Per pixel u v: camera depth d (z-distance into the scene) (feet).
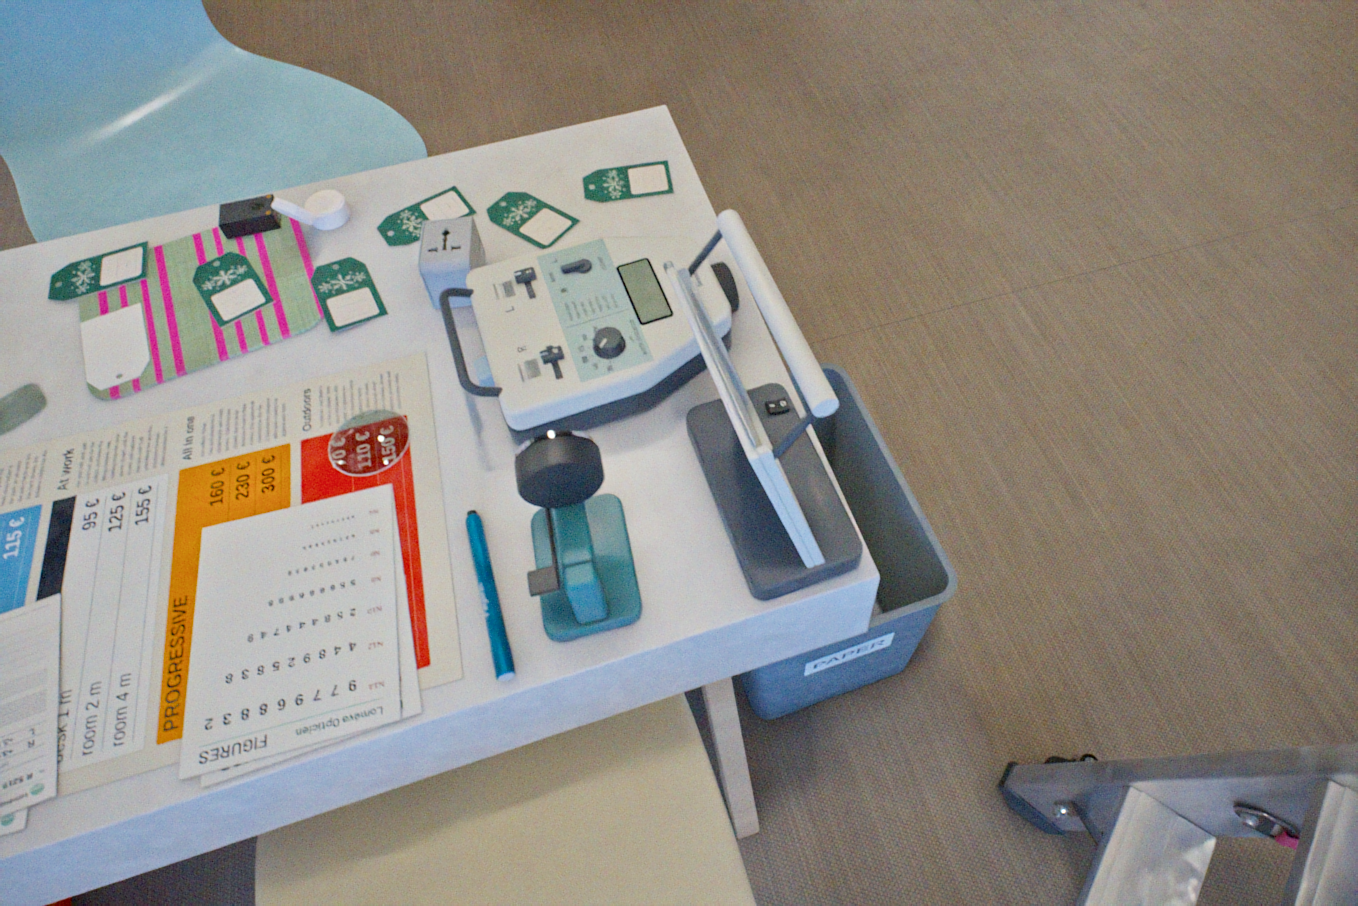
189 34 4.679
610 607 2.167
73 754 2.057
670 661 2.244
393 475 2.455
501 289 2.598
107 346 2.741
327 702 2.095
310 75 4.745
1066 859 4.051
